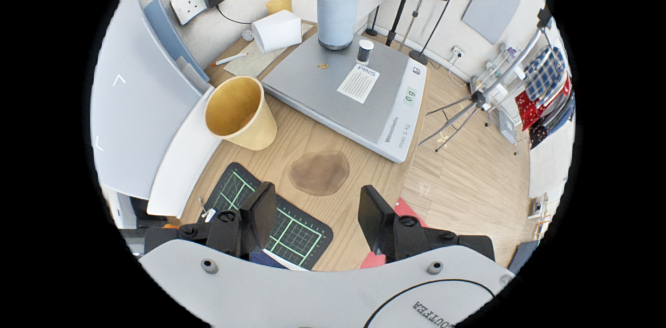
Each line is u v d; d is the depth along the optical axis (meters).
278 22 0.282
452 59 1.310
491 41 0.803
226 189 0.196
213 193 0.188
